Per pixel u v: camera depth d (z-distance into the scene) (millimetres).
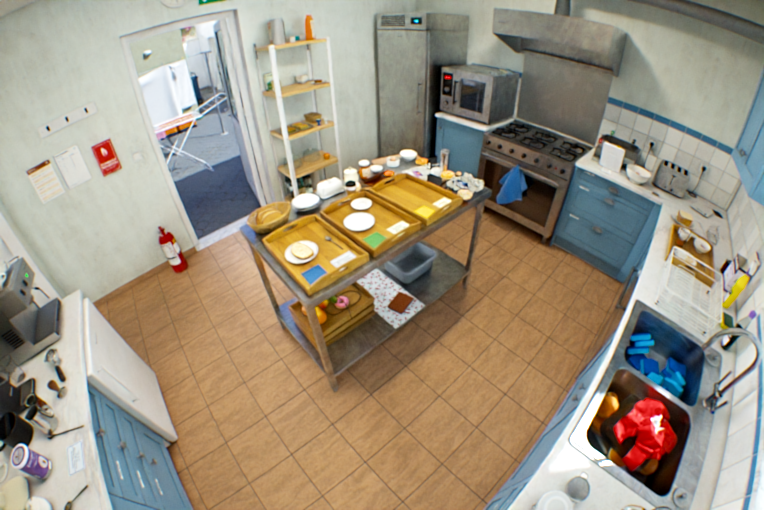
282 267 1421
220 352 2085
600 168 2186
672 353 1058
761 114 809
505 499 987
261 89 2590
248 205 3596
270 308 2400
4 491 481
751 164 862
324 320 1841
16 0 802
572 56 2245
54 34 1216
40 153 1534
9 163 1367
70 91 1512
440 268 2398
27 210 1609
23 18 985
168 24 1837
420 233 1580
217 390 1857
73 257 2056
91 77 1579
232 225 3285
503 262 2717
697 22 1310
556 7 1857
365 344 1911
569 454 746
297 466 1517
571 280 2511
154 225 2528
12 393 745
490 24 2685
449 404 1787
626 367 931
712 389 785
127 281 2542
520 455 1504
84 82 1559
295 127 2892
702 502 516
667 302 1088
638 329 1173
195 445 1561
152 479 1030
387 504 1362
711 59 1372
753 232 1138
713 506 484
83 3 1247
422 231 1592
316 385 1909
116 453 899
